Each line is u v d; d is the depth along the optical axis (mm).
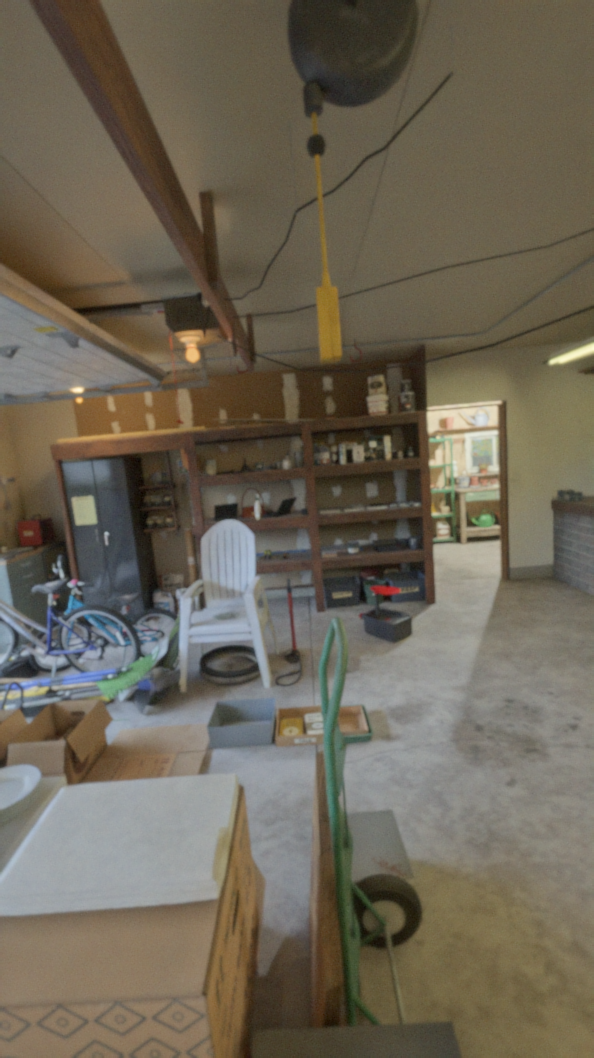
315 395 5061
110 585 4864
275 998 1374
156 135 1143
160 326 3170
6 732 2520
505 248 2388
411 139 1488
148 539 5204
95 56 783
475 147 1556
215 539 3796
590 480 5145
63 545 5292
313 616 4676
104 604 4891
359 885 1467
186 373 4787
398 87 1270
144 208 1743
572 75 1282
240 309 2967
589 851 1768
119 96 890
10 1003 701
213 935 781
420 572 5054
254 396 5075
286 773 2360
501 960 1422
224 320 2137
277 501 5240
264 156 1507
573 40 1169
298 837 1953
